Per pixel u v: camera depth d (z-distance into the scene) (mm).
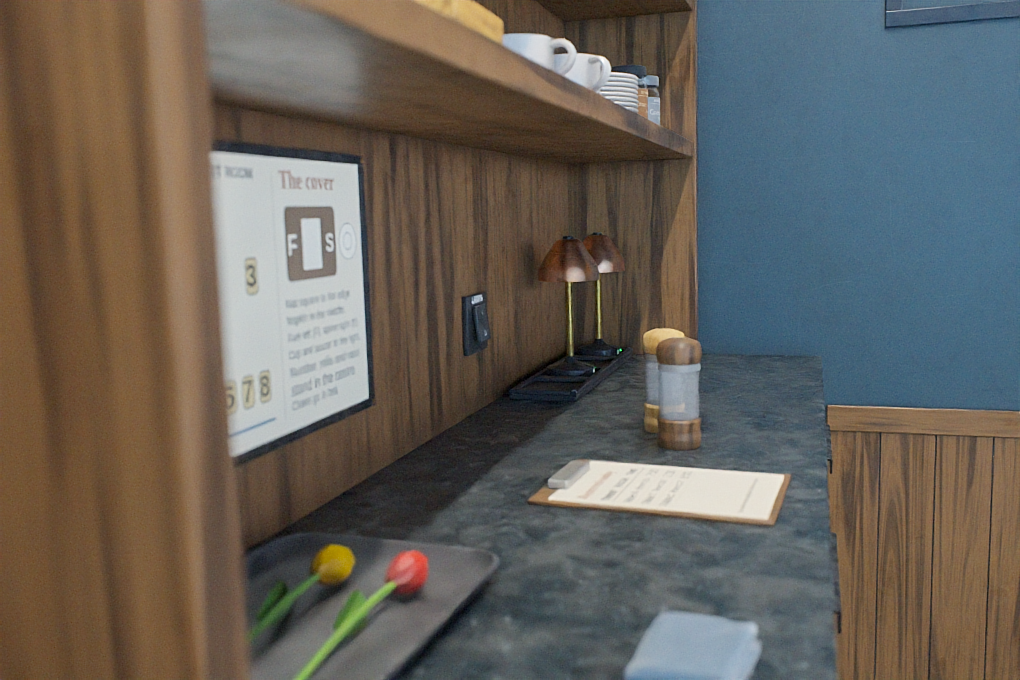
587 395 1467
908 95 1710
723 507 886
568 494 941
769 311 1835
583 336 1894
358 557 776
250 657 610
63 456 360
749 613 664
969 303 1725
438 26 576
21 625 378
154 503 350
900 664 1846
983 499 1759
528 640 631
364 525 877
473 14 738
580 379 1524
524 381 1515
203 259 349
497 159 1449
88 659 370
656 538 820
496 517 889
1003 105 1666
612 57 1803
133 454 350
